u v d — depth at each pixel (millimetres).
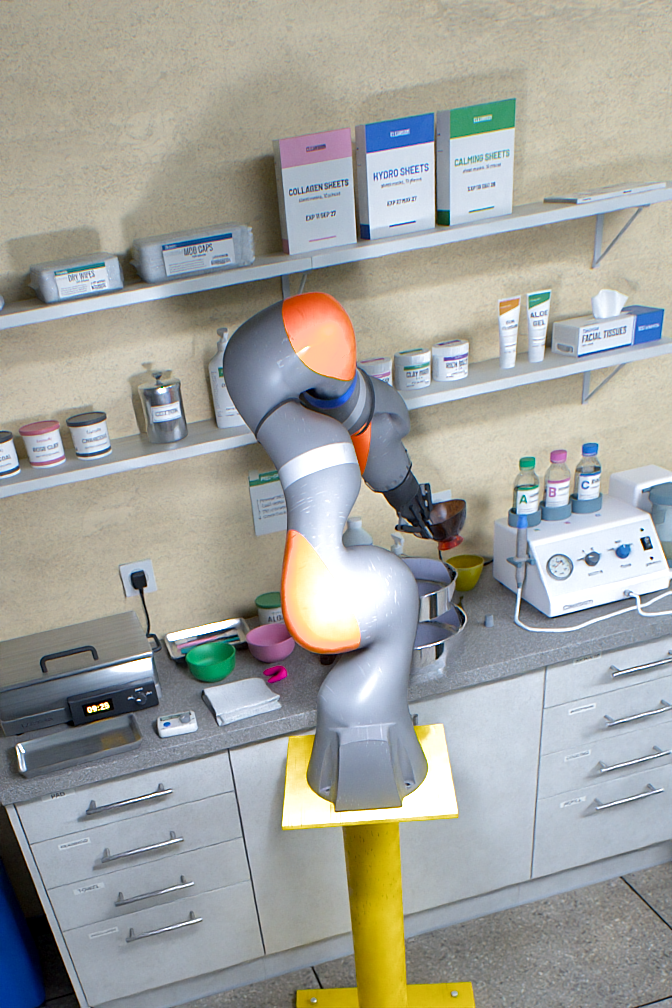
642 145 2093
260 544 2407
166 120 1844
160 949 2416
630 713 2361
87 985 2423
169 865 2261
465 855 2505
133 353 2071
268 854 2322
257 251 2018
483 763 2331
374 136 1845
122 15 1736
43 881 2191
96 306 1819
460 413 2342
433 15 1857
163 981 2487
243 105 1862
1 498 2177
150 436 2071
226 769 2140
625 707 2345
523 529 2161
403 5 1835
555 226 2144
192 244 1829
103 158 1854
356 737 1649
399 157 1876
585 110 2023
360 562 1528
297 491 1532
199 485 2278
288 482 1543
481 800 2403
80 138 1826
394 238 1916
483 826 2459
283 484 1561
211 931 2425
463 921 2750
